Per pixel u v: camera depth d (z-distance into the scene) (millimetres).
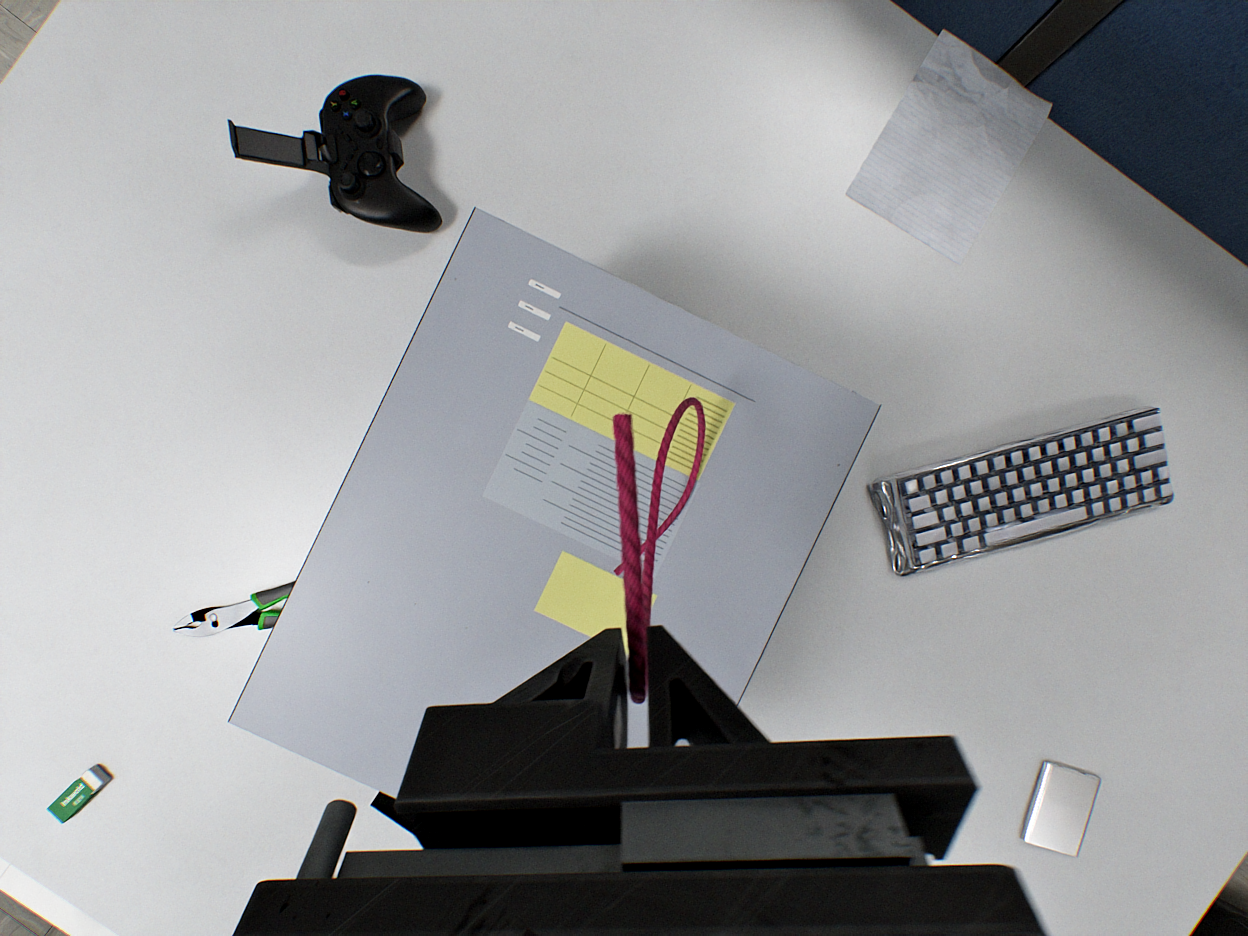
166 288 598
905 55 615
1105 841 630
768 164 612
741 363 360
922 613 622
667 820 83
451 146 604
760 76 611
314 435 603
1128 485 596
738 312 613
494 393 357
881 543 620
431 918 75
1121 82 711
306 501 604
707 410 360
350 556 355
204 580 602
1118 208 623
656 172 610
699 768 87
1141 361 625
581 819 92
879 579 620
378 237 603
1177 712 630
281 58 598
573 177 607
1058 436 601
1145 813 631
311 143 544
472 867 86
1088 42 698
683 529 360
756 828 81
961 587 623
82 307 596
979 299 620
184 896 605
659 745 116
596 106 607
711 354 360
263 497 603
